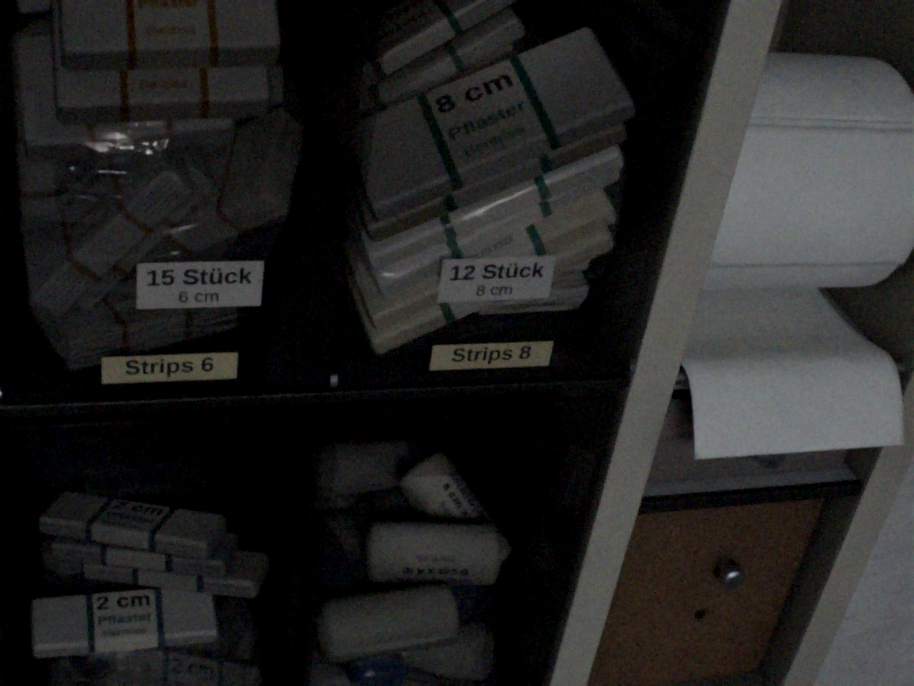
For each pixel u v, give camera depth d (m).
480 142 0.455
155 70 0.407
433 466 0.629
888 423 0.549
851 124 0.522
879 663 1.001
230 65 0.411
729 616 0.642
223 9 0.404
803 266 0.538
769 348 0.554
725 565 0.610
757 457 0.559
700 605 0.630
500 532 0.632
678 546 0.600
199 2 0.402
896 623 0.976
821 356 0.551
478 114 0.463
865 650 0.985
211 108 0.414
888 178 0.523
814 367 0.544
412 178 0.454
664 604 0.622
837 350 0.558
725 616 0.641
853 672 0.998
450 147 0.458
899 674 1.018
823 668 0.984
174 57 0.401
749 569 0.625
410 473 0.629
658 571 0.607
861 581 0.933
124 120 0.412
